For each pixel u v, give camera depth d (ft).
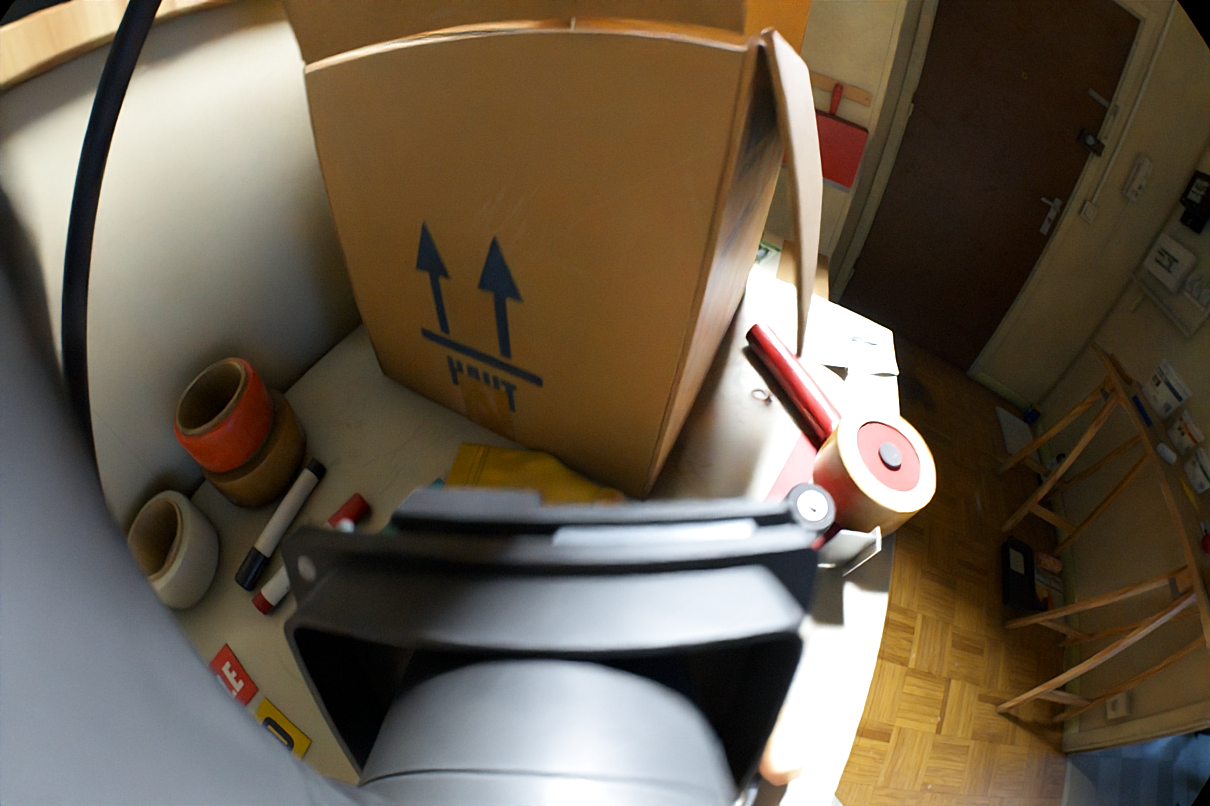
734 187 0.480
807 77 0.869
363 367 1.291
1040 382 4.574
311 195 1.025
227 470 0.795
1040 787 1.383
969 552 3.431
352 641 0.225
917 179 4.110
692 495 1.068
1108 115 1.512
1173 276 1.526
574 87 0.433
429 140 0.579
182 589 0.643
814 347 1.442
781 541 0.237
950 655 2.701
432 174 0.630
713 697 0.251
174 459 0.854
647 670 0.181
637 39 0.355
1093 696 1.573
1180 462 1.281
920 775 1.966
